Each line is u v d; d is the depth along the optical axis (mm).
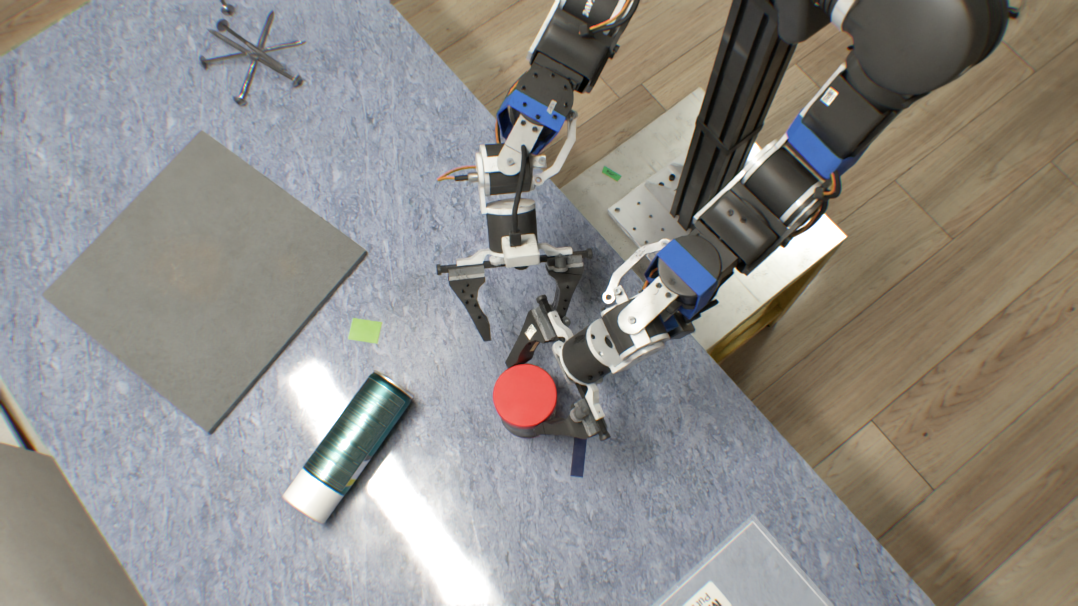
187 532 1105
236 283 1194
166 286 1194
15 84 1309
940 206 1991
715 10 2159
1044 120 2055
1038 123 2053
